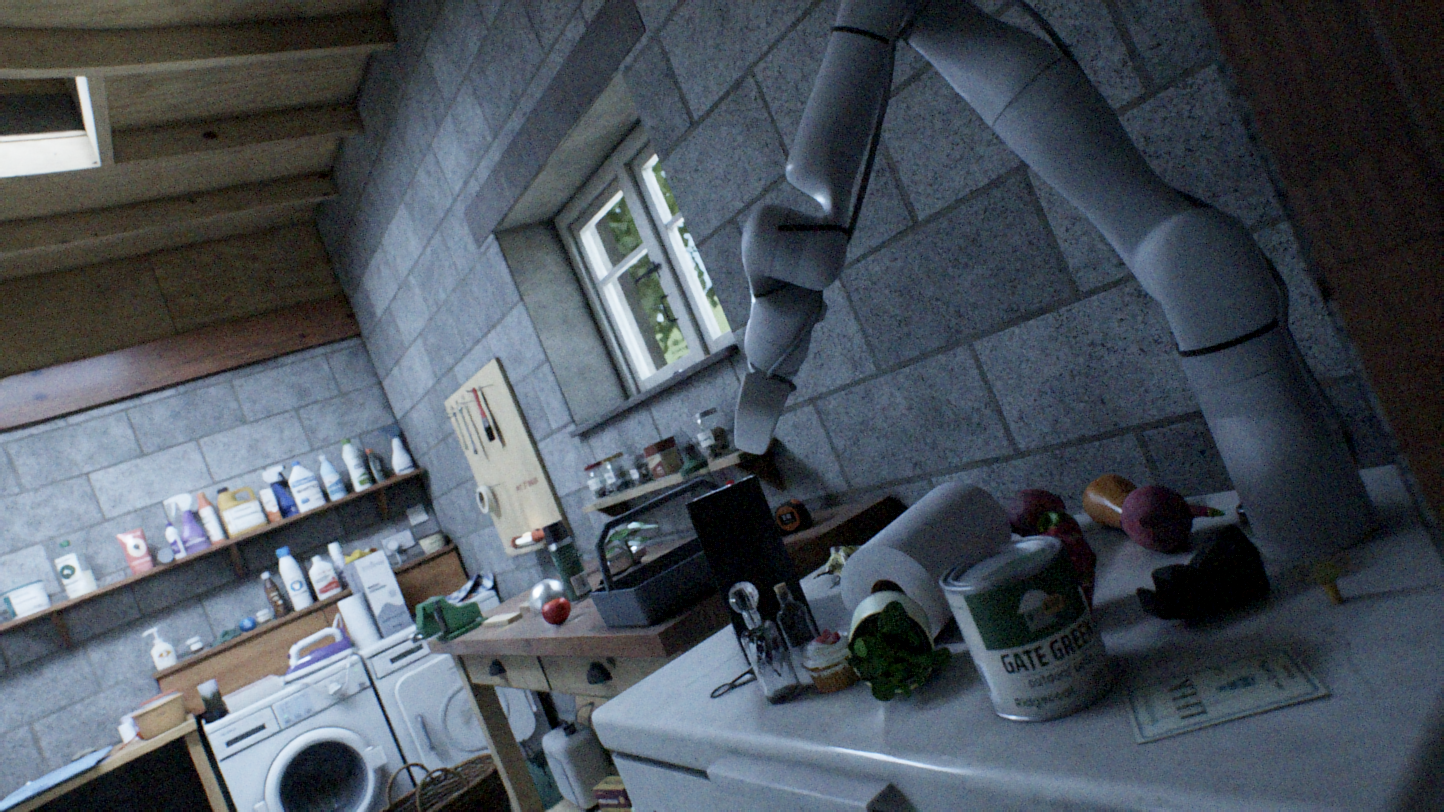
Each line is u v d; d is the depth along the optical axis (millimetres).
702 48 1810
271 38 2739
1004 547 760
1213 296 752
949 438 1618
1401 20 256
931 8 870
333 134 3409
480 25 2501
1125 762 572
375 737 3422
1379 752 481
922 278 1552
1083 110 786
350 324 4367
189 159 3352
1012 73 798
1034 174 1328
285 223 4320
